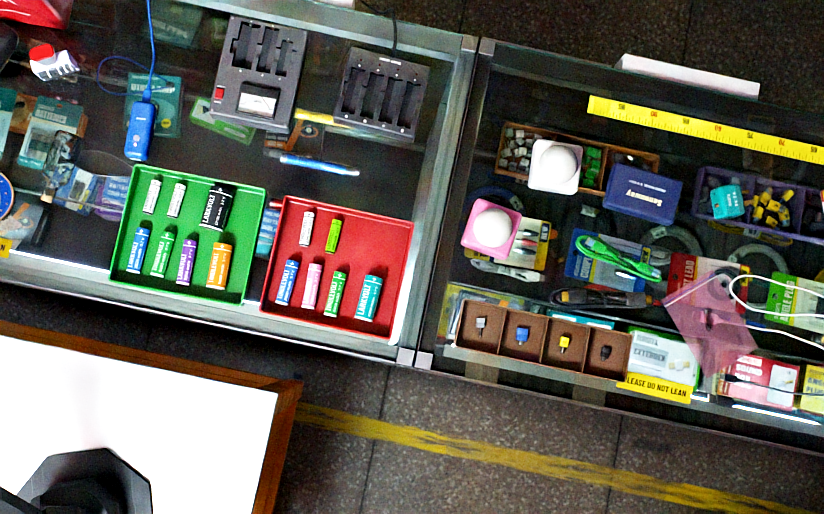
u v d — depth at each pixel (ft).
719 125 4.338
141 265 4.056
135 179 4.103
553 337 4.156
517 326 4.154
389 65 4.177
